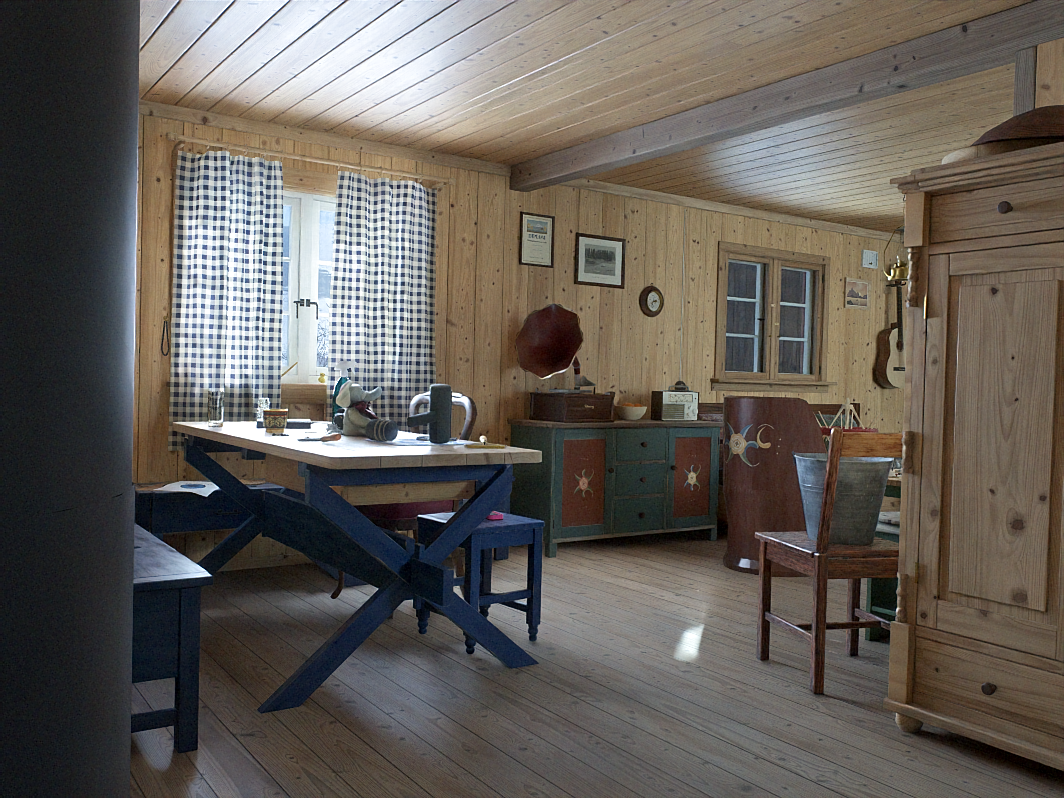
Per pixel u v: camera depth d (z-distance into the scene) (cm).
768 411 480.3
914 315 269.5
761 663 332.3
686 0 303.8
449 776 231.5
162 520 407.6
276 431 356.2
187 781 224.8
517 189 545.1
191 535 452.8
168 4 318.5
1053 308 237.5
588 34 336.0
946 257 261.5
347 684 298.0
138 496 401.7
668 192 612.2
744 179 567.2
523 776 232.7
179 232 440.2
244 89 412.5
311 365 490.9
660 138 439.4
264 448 308.2
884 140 468.9
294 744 248.8
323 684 297.4
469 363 536.3
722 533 618.0
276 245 457.0
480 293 539.0
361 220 482.2
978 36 310.9
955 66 318.2
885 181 562.0
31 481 13.4
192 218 441.0
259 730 257.9
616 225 593.1
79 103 14.2
